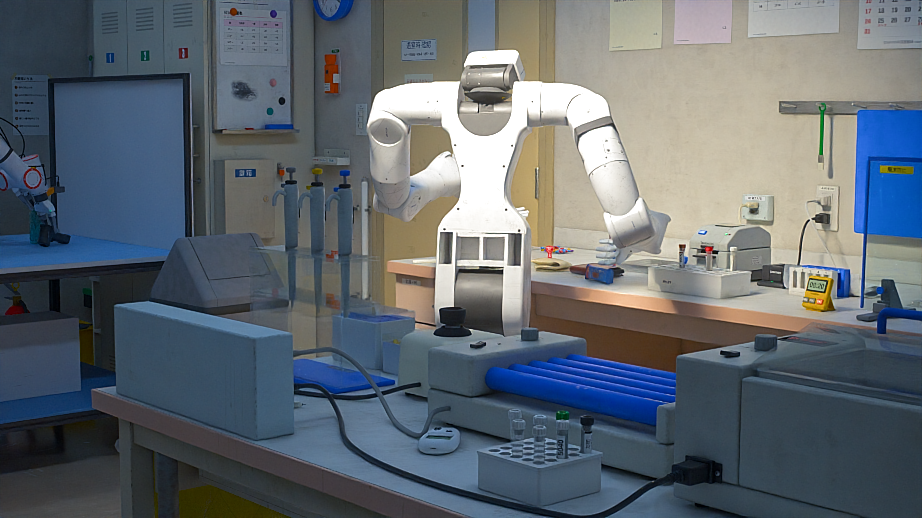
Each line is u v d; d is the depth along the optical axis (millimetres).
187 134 5029
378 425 1908
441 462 1709
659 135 4094
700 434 1488
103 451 5157
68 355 5107
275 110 5274
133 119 5357
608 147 2939
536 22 4437
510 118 3034
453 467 1685
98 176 5613
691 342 4011
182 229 5130
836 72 3617
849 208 3616
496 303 3006
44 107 6747
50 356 5059
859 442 1337
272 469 1763
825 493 1371
